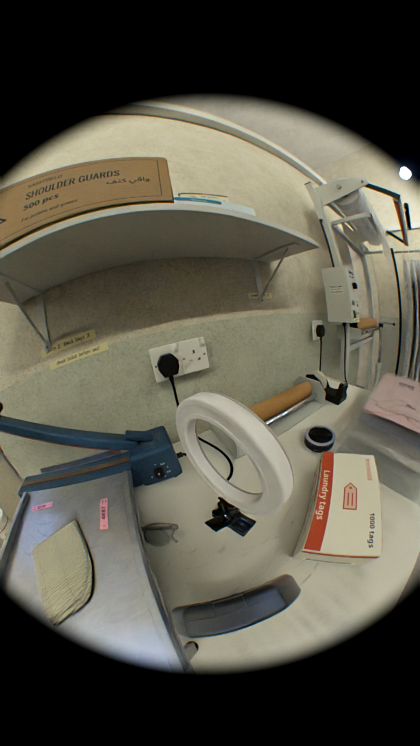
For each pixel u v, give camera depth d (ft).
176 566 0.515
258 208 1.318
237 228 0.804
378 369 2.282
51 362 1.018
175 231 0.762
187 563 0.534
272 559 0.486
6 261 0.254
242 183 1.101
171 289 1.305
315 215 1.701
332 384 2.092
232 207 0.787
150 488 1.087
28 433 0.679
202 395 0.504
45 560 0.227
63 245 0.458
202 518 0.822
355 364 3.423
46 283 0.719
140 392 1.440
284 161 1.042
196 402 0.497
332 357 2.675
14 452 0.907
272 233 0.858
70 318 1.010
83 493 0.765
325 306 2.250
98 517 0.612
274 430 1.476
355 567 0.244
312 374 1.918
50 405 1.084
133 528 0.547
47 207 0.226
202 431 1.827
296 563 0.419
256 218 0.699
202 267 1.347
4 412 0.816
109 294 1.102
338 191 0.811
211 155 0.770
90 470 0.982
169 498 0.993
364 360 5.813
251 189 1.174
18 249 0.256
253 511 0.495
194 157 0.739
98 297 1.069
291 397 1.605
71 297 0.960
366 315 4.986
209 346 1.599
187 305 1.404
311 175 1.240
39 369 0.972
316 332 2.064
